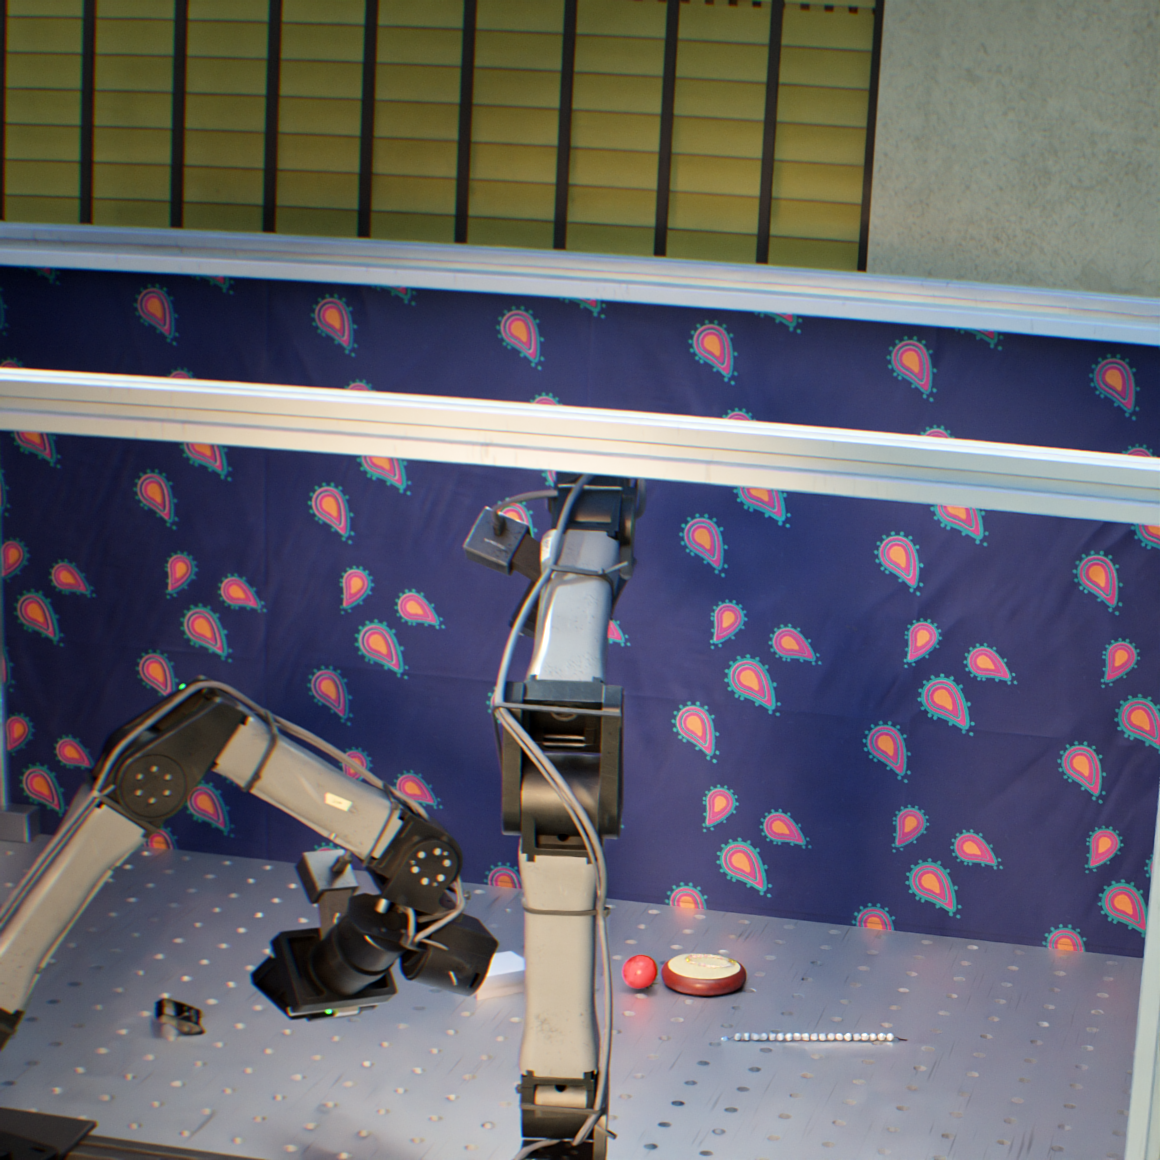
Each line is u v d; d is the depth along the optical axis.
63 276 2.911
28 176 3.224
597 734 2.015
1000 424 2.851
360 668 3.019
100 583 3.022
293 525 2.974
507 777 1.999
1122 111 2.957
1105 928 3.017
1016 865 3.005
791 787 3.006
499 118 3.149
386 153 3.175
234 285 2.893
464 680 3.009
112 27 3.153
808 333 2.843
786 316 2.840
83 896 2.181
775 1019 2.772
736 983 2.826
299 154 3.185
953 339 2.828
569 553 2.096
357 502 2.957
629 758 3.017
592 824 2.021
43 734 3.090
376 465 2.941
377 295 2.880
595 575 2.083
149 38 3.155
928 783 2.987
